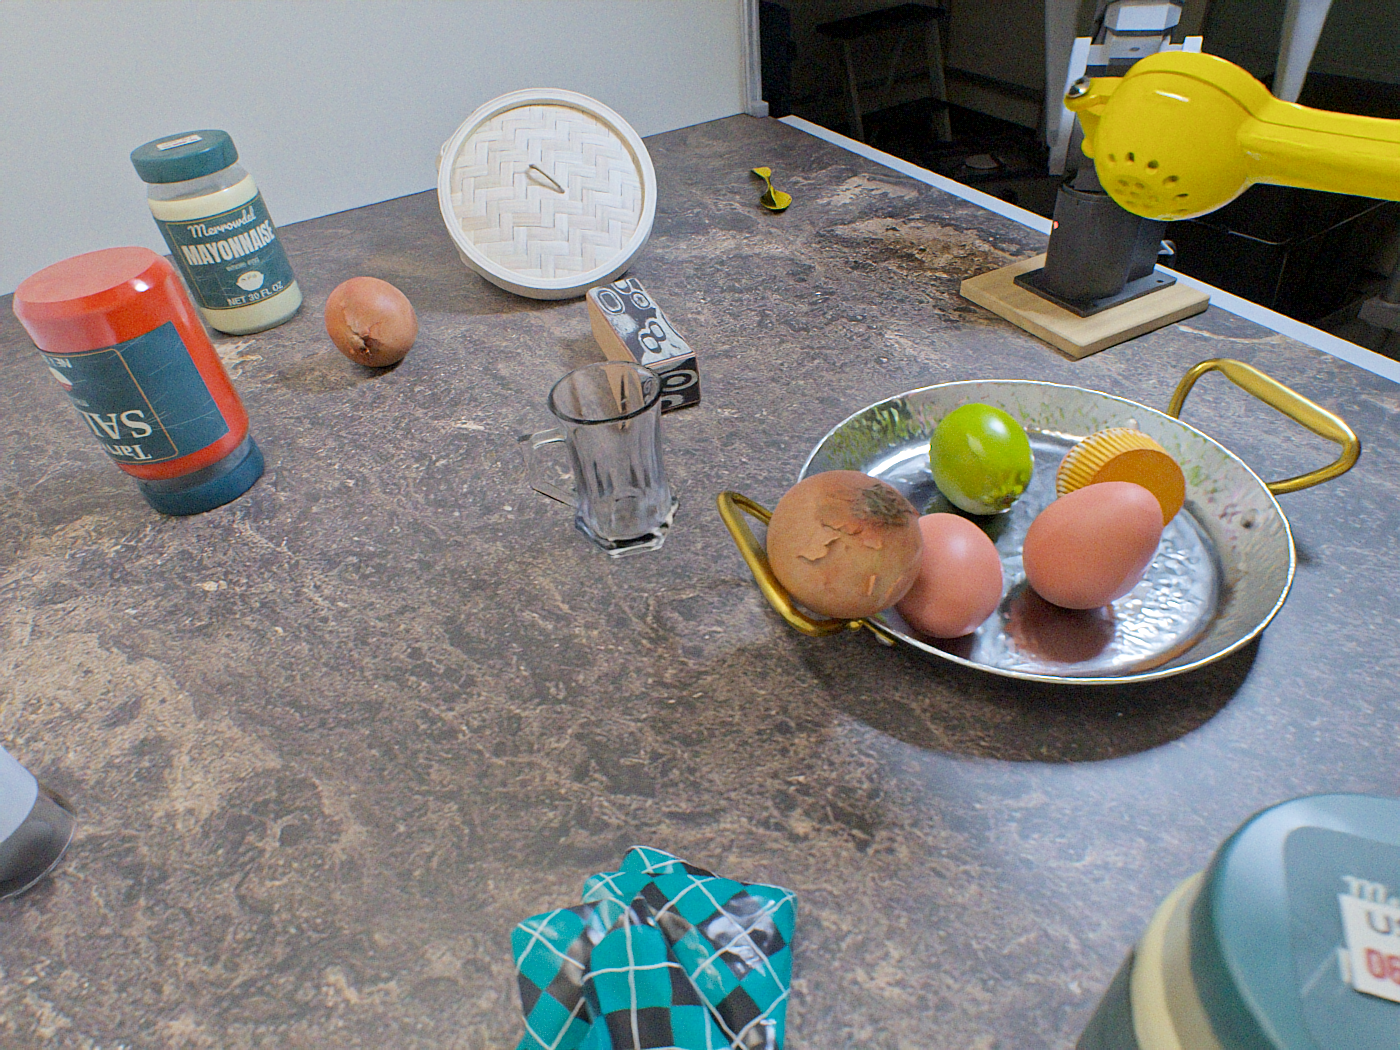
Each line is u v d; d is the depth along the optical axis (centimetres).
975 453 49.3
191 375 55.6
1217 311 68.9
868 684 44.1
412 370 73.6
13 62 84.9
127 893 39.0
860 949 34.2
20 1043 34.4
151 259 53.6
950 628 42.4
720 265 84.0
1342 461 46.0
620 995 29.8
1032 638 45.1
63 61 86.5
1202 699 41.6
